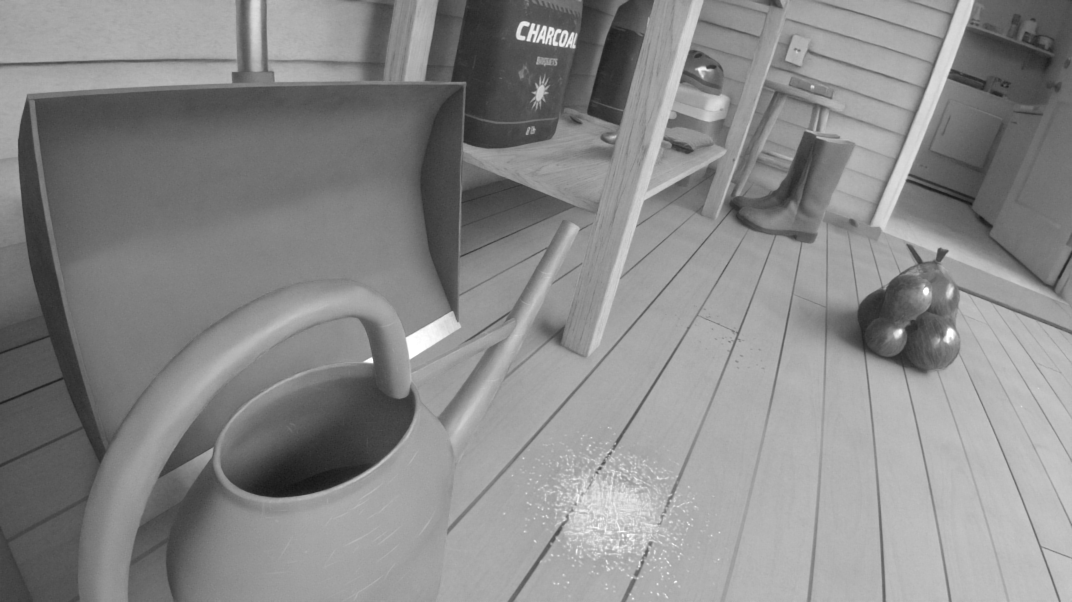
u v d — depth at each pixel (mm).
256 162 472
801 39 2067
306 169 534
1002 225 2701
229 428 262
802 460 672
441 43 1024
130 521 169
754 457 657
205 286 450
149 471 173
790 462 663
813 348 987
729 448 663
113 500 165
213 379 193
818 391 845
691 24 629
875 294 1080
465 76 835
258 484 345
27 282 486
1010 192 2728
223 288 467
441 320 727
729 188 2096
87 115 301
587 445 607
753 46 2184
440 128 688
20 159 278
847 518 586
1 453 346
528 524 485
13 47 403
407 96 597
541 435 603
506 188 1388
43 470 354
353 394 373
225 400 450
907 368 1003
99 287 362
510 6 785
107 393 362
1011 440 829
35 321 495
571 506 519
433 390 624
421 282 716
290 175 518
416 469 306
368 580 262
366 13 833
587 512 516
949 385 976
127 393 377
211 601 216
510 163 823
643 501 547
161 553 341
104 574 163
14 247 466
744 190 2137
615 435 636
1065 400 1033
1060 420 938
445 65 1054
